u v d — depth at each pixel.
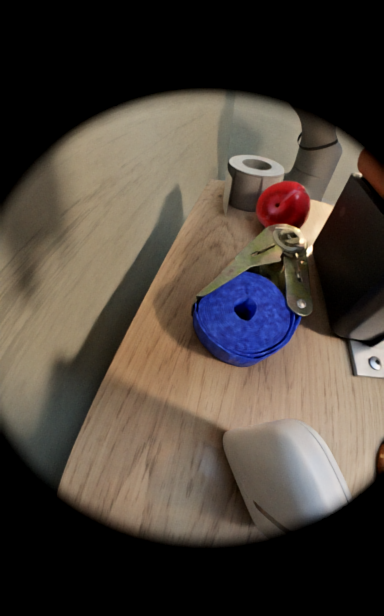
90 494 0.103
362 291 0.131
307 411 0.138
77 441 0.118
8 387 0.127
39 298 0.144
